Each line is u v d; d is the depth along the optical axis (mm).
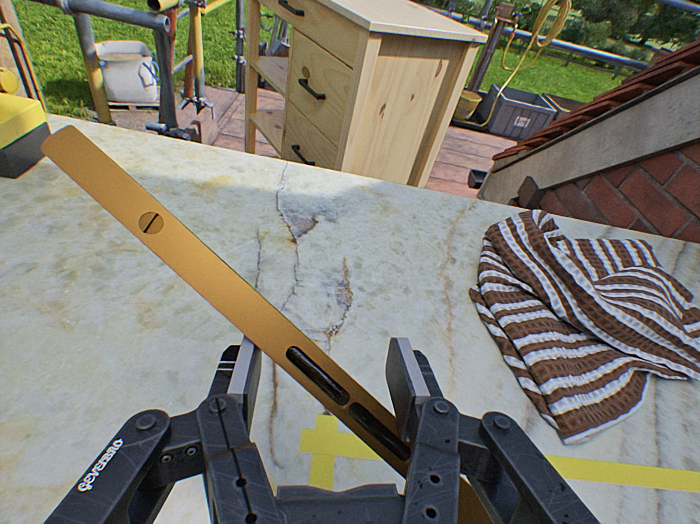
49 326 266
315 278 355
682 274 501
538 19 2869
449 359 318
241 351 141
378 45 886
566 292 363
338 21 942
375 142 1112
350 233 417
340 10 906
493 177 1697
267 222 401
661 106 889
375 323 330
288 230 398
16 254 305
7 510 190
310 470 233
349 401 145
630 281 384
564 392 291
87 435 222
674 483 276
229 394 121
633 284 380
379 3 1053
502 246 399
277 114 1656
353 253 393
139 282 310
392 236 429
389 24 854
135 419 107
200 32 1724
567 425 278
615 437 295
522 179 1449
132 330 277
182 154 464
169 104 1559
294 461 235
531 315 348
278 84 1319
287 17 1148
